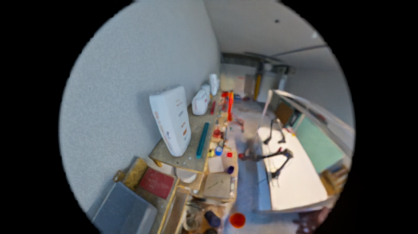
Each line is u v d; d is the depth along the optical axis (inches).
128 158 8.39
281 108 140.54
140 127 10.51
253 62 162.90
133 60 6.49
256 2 11.51
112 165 5.95
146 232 3.64
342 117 30.54
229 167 42.31
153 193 7.72
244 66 176.34
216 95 36.64
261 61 144.63
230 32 44.56
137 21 4.08
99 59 2.99
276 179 35.76
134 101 8.71
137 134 10.03
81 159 2.84
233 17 24.96
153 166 13.68
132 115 8.81
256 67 168.90
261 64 153.58
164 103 7.28
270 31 29.40
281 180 35.27
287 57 64.92
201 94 19.44
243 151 90.76
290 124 88.55
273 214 36.66
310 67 58.08
